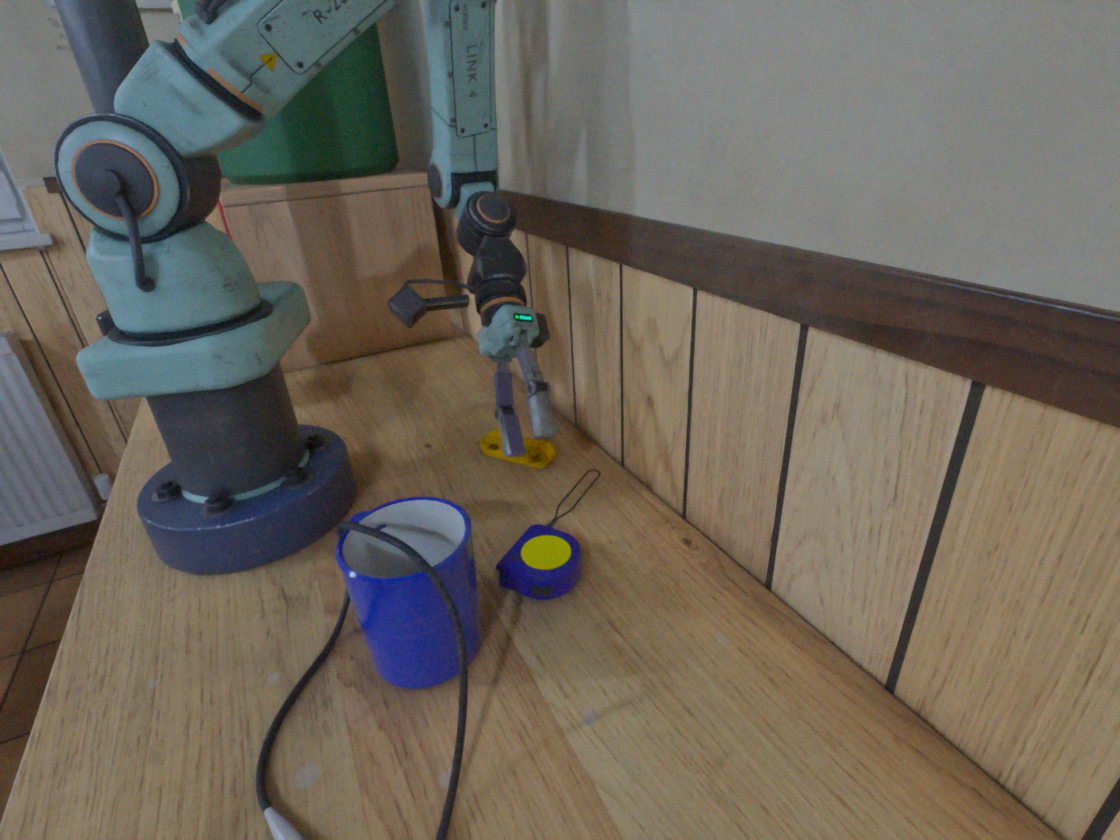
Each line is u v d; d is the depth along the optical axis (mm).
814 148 300
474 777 311
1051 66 207
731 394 407
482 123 499
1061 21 202
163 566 479
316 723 345
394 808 299
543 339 520
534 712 343
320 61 398
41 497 1754
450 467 591
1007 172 227
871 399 308
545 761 317
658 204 426
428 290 900
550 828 287
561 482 556
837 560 358
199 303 414
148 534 473
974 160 236
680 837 280
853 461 329
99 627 422
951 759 306
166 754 332
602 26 432
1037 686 267
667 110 392
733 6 323
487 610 416
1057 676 258
